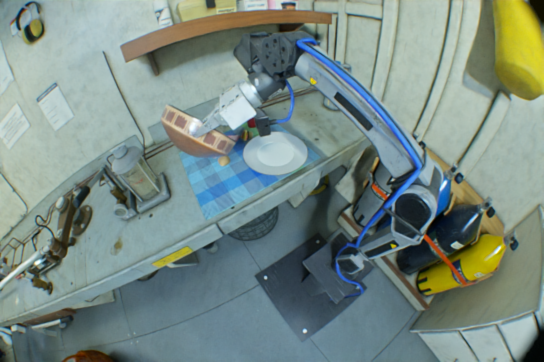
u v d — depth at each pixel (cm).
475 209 34.6
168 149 87.4
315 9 81.1
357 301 78.2
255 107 31.1
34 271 32.4
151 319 77.2
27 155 41.4
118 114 70.6
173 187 69.4
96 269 45.0
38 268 34.4
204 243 57.5
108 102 63.6
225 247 110.9
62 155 59.1
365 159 116.4
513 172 23.9
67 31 28.6
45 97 37.8
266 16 50.5
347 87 18.1
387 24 52.1
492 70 20.4
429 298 58.6
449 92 46.6
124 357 54.1
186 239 52.0
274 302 84.6
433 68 48.2
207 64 81.3
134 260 48.7
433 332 37.3
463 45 27.7
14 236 42.7
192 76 81.5
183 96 86.1
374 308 72.7
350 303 77.5
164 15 46.4
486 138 34.1
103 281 40.9
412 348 46.6
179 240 53.7
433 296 58.3
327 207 123.1
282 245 108.6
